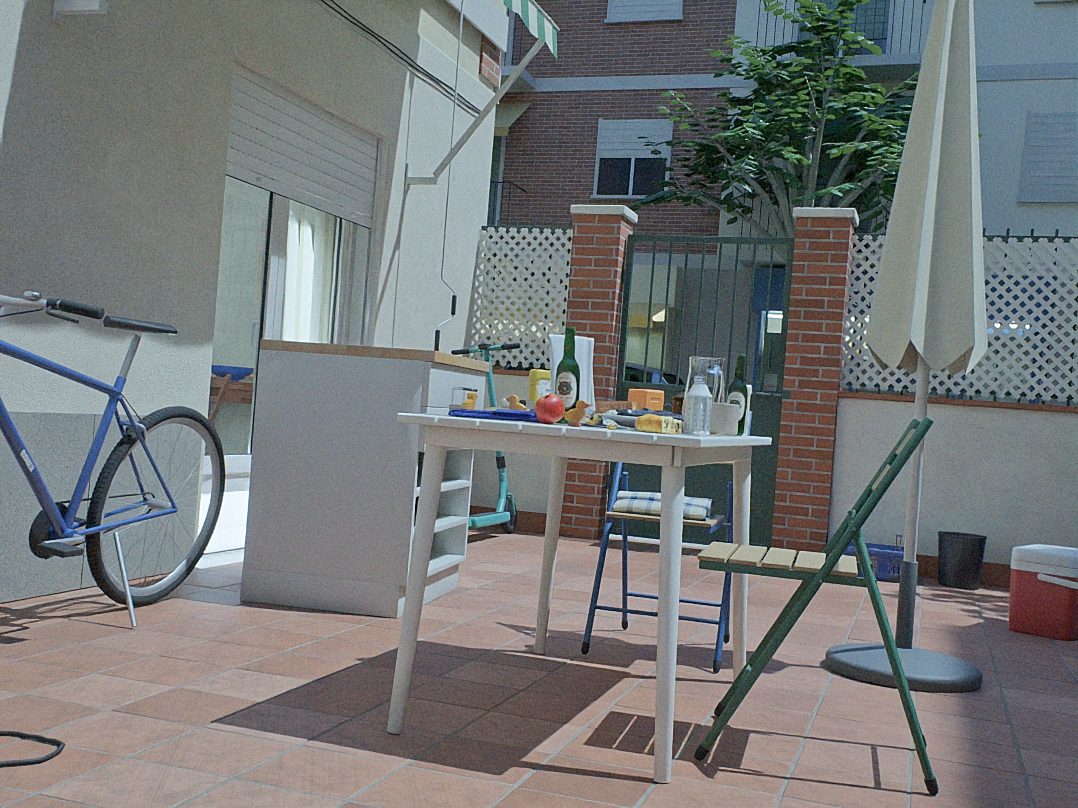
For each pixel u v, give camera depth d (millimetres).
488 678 3195
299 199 5332
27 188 3713
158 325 3595
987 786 2575
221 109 4651
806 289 6495
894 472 2475
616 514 3542
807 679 3507
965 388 6325
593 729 2768
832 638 4224
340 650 3410
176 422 3827
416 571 2610
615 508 3592
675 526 2431
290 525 4043
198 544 4085
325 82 5396
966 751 2845
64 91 3837
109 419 3507
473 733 2659
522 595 4640
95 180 4000
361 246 6076
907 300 3616
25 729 2459
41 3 3721
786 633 2528
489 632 3840
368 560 3981
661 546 2440
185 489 4588
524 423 2497
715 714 2969
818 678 3533
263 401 4073
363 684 3031
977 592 5845
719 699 3161
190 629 3547
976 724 3124
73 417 3969
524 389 7082
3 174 3618
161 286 4371
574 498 6906
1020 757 2840
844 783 2505
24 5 3656
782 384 6642
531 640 3760
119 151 4104
